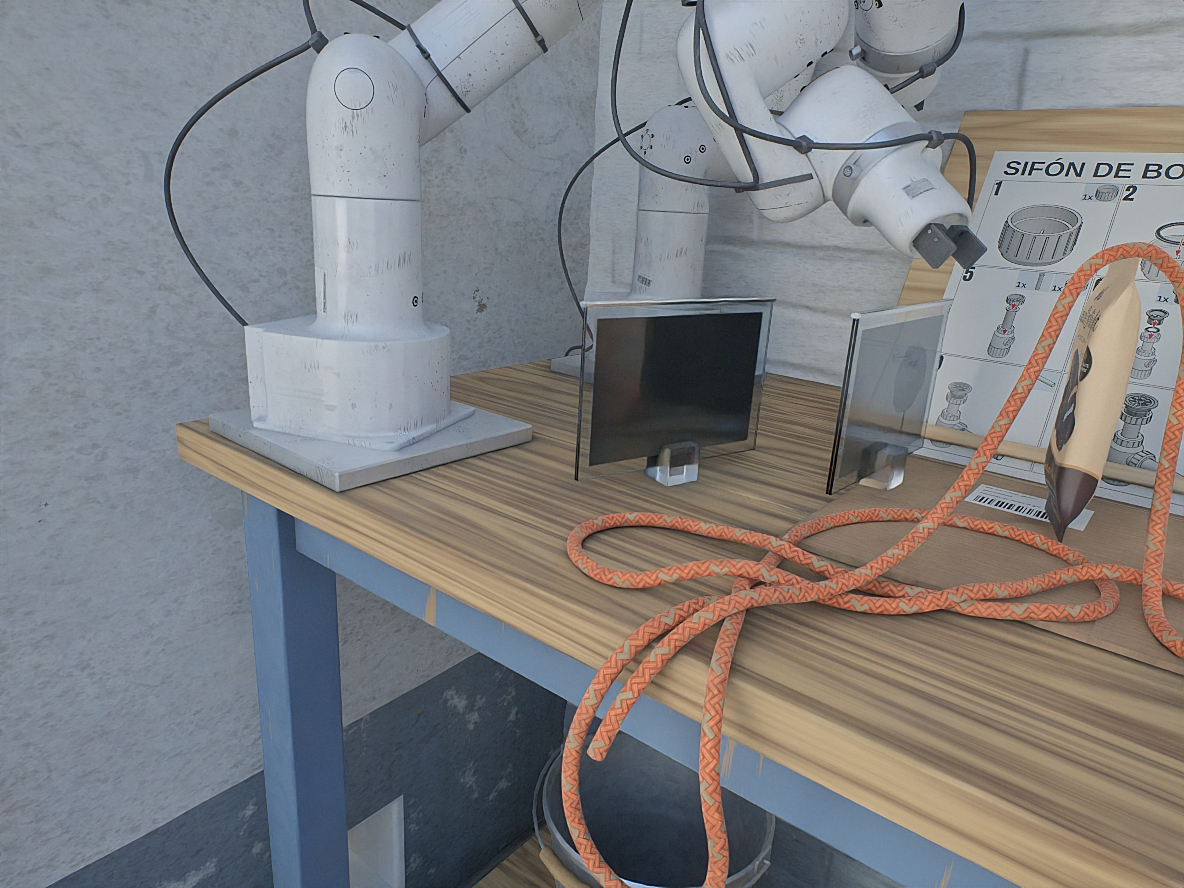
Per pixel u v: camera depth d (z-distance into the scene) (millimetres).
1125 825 273
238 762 874
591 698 365
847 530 501
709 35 550
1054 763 302
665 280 869
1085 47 734
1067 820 274
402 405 588
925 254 548
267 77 723
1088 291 660
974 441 660
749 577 403
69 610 698
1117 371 458
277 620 679
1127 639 388
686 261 865
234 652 838
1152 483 586
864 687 344
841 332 928
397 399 584
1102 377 462
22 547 657
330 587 705
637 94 1034
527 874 1085
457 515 500
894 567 452
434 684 1099
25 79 587
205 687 821
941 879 355
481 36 647
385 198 560
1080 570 428
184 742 816
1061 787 290
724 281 1011
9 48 575
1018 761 302
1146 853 261
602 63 1062
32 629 678
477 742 1207
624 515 494
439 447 584
